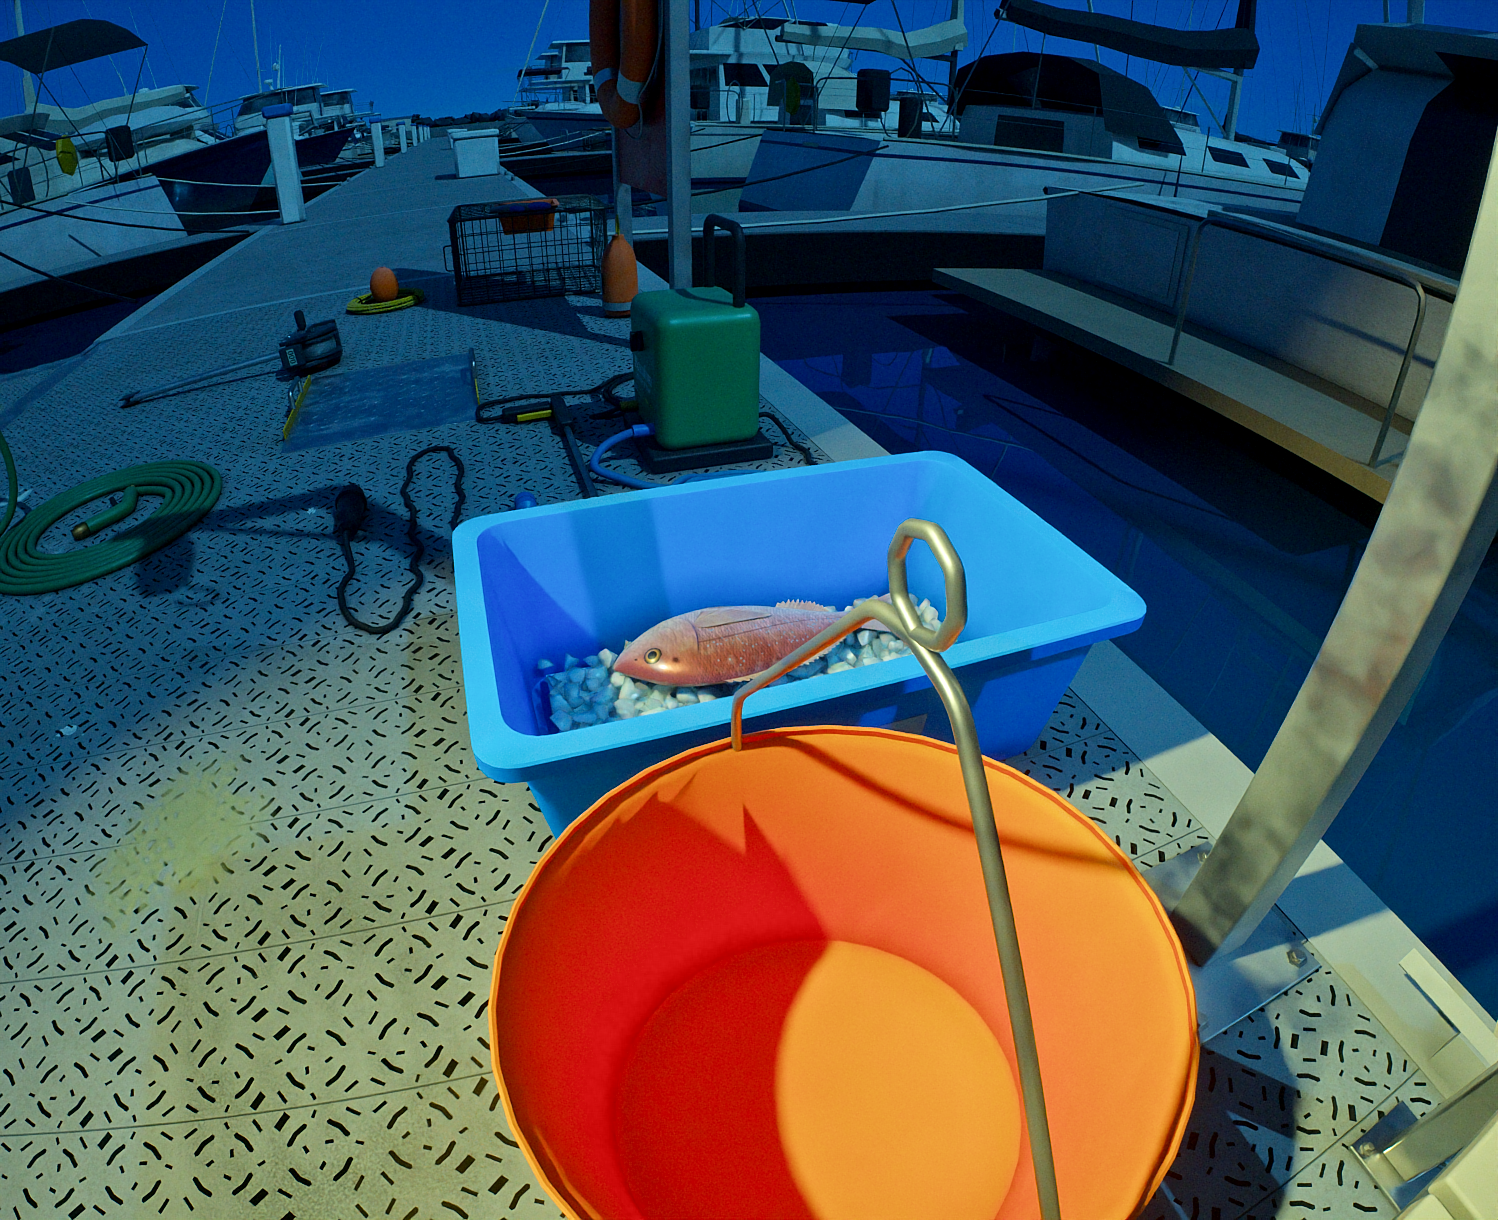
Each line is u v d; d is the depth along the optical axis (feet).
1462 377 1.134
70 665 3.176
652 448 4.885
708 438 4.843
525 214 8.370
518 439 5.314
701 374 4.591
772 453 5.020
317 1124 1.668
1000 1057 1.873
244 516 4.425
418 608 3.626
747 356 4.624
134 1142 1.517
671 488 3.068
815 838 2.007
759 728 2.047
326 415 5.744
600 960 1.725
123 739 2.793
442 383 6.275
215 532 4.261
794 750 1.870
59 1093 1.573
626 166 7.480
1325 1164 1.519
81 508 4.597
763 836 1.977
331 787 2.671
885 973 2.118
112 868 2.261
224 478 4.902
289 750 2.814
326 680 3.170
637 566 3.102
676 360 4.491
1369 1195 1.417
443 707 3.058
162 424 5.898
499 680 2.167
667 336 4.400
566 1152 1.201
